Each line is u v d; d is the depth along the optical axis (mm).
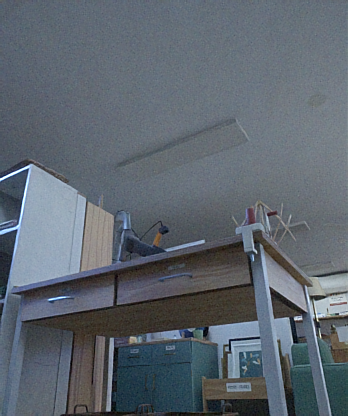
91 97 2673
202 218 4553
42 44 2263
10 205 2397
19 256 1889
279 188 3917
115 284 1464
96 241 2445
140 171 3507
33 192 2079
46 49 2296
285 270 1475
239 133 3020
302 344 2768
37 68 2428
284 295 1358
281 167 3551
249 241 1165
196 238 5136
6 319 1736
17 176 2209
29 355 1793
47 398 1819
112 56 2353
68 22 2133
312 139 3166
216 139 3086
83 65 2413
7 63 2387
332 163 3505
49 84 2554
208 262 1266
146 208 4281
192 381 2960
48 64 2400
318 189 3952
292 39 2263
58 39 2234
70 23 2139
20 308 1731
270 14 2111
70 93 2634
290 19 2142
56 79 2515
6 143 3139
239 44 2289
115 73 2477
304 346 2747
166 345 3199
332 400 2417
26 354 1781
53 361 1905
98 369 2166
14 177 2219
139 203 4166
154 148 3240
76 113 2821
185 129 3015
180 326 1857
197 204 4214
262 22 2156
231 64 2427
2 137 3065
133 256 5756
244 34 2226
